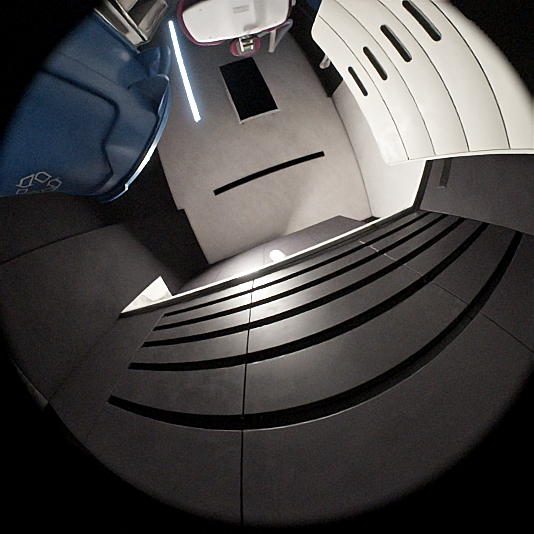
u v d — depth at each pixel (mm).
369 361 221
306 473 70
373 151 1924
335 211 2604
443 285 268
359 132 1999
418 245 459
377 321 296
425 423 70
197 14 286
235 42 572
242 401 220
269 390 235
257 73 1714
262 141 2271
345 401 187
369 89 448
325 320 369
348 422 133
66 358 251
